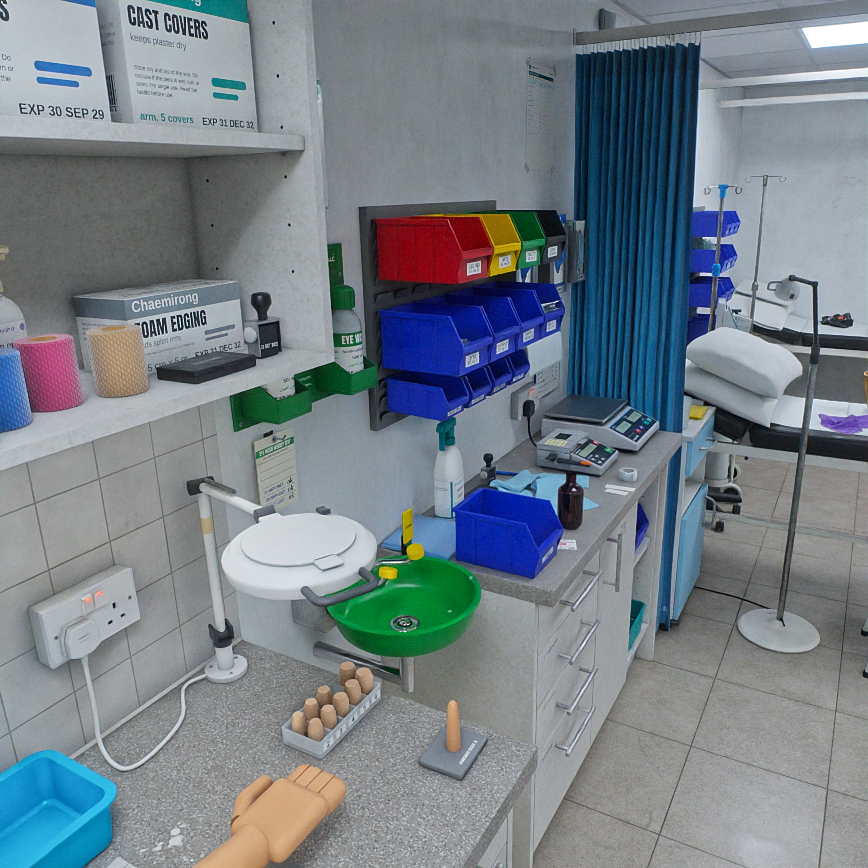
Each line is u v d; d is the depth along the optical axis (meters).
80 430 0.745
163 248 1.092
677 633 2.961
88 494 1.063
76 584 1.062
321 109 1.391
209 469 1.261
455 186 1.869
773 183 5.235
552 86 2.302
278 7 0.955
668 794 2.171
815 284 2.592
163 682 1.233
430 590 1.561
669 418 2.556
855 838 1.998
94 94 0.786
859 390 5.325
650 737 2.402
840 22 3.065
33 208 0.915
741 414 3.022
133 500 1.133
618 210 2.435
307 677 1.272
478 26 1.862
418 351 1.581
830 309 5.276
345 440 1.606
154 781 1.049
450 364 1.551
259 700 1.216
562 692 1.836
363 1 1.460
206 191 1.103
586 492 2.042
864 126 4.873
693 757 2.311
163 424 1.164
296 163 1.008
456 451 1.851
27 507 0.985
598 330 2.584
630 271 2.470
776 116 5.111
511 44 2.030
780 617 2.911
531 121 2.203
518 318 1.764
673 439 2.451
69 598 1.024
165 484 1.183
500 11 1.951
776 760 2.286
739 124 5.154
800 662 2.755
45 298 0.944
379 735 1.130
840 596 3.188
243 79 0.965
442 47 1.731
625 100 2.346
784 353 3.154
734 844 1.996
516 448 2.405
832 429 2.940
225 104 0.946
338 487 1.607
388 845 0.937
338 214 1.483
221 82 0.935
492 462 2.286
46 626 0.994
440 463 1.841
